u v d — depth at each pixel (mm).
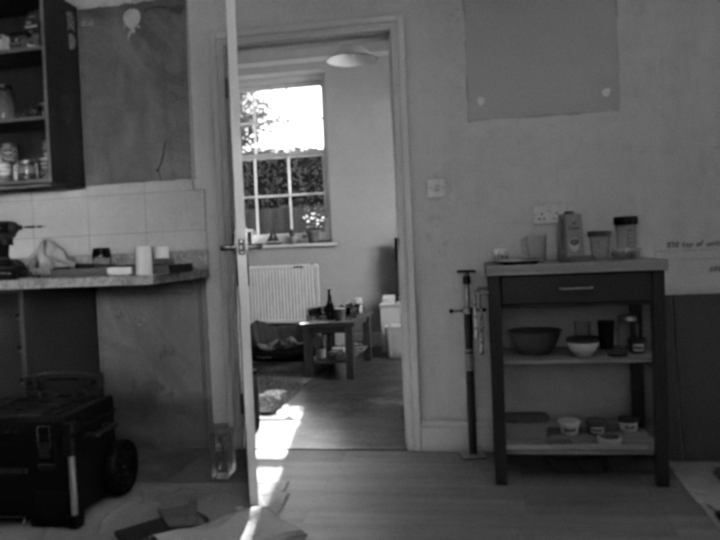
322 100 7028
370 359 5954
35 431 2528
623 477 2809
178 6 3432
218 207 3416
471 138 3216
